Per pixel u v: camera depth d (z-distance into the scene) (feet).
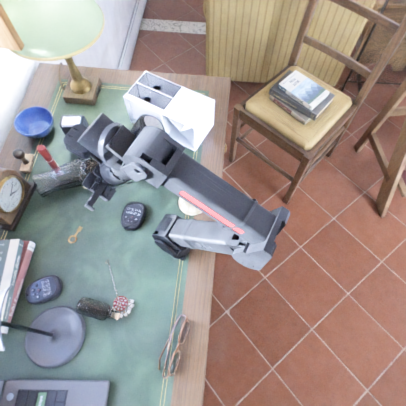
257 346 4.936
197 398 2.455
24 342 2.627
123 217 3.033
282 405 4.621
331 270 5.431
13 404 2.400
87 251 2.945
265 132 5.001
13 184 2.926
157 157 1.614
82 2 2.772
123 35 7.044
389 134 6.624
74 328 2.643
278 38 5.606
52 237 3.005
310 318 5.107
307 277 5.381
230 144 5.933
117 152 1.714
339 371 4.801
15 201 2.993
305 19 4.839
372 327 5.054
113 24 6.423
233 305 5.195
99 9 3.040
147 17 8.200
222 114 3.627
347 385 4.727
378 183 6.140
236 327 5.050
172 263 2.892
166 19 8.173
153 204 3.146
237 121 5.296
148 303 2.746
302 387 4.713
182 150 1.661
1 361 2.572
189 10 8.313
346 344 4.951
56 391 2.427
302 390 4.697
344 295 5.259
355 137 6.605
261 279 5.366
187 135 3.351
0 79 3.419
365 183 6.142
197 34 7.936
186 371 2.530
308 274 5.402
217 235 2.144
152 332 2.649
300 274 5.402
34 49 2.780
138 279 2.833
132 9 7.525
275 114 4.904
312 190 6.082
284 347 4.930
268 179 6.190
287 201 5.867
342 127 5.548
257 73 6.274
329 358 4.872
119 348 2.601
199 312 2.714
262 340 4.971
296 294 5.263
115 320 2.690
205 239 2.196
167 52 7.676
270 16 5.288
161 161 1.636
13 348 2.610
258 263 1.893
